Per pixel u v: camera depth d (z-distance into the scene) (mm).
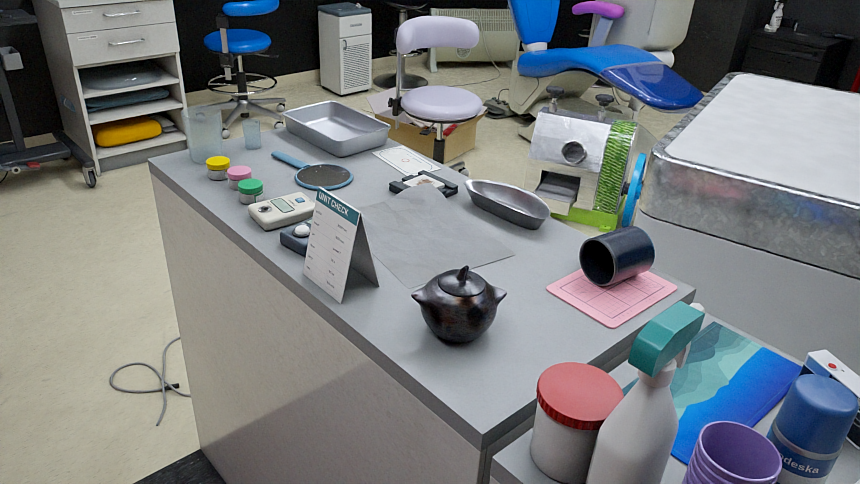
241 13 3525
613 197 2998
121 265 2640
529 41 4111
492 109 4267
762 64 4281
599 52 3520
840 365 857
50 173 3320
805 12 4405
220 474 1782
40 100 3413
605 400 723
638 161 2877
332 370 1047
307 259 1050
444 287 900
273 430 1348
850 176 1196
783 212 1153
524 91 4052
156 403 2006
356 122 1609
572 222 3121
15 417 1934
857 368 1191
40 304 2399
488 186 1314
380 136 1513
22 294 2446
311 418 1174
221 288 1318
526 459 782
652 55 3572
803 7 4405
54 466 1791
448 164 3637
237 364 1390
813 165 1232
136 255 2707
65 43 2997
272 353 1219
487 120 4265
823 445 591
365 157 1475
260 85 4475
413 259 1114
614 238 1040
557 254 1151
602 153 2951
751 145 1307
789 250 1173
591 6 4001
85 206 3043
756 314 1254
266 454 1430
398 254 1125
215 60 4194
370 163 1448
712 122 1414
